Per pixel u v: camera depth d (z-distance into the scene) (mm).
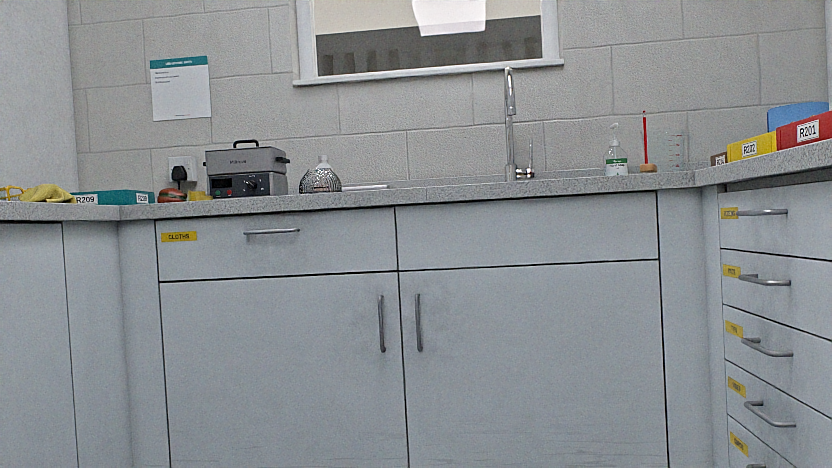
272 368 1626
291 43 2191
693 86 2047
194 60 2220
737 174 1234
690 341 1513
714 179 1356
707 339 1509
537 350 1553
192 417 1654
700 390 1514
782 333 1127
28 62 2059
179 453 1660
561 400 1550
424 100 2141
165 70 2232
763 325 1203
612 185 1501
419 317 1548
